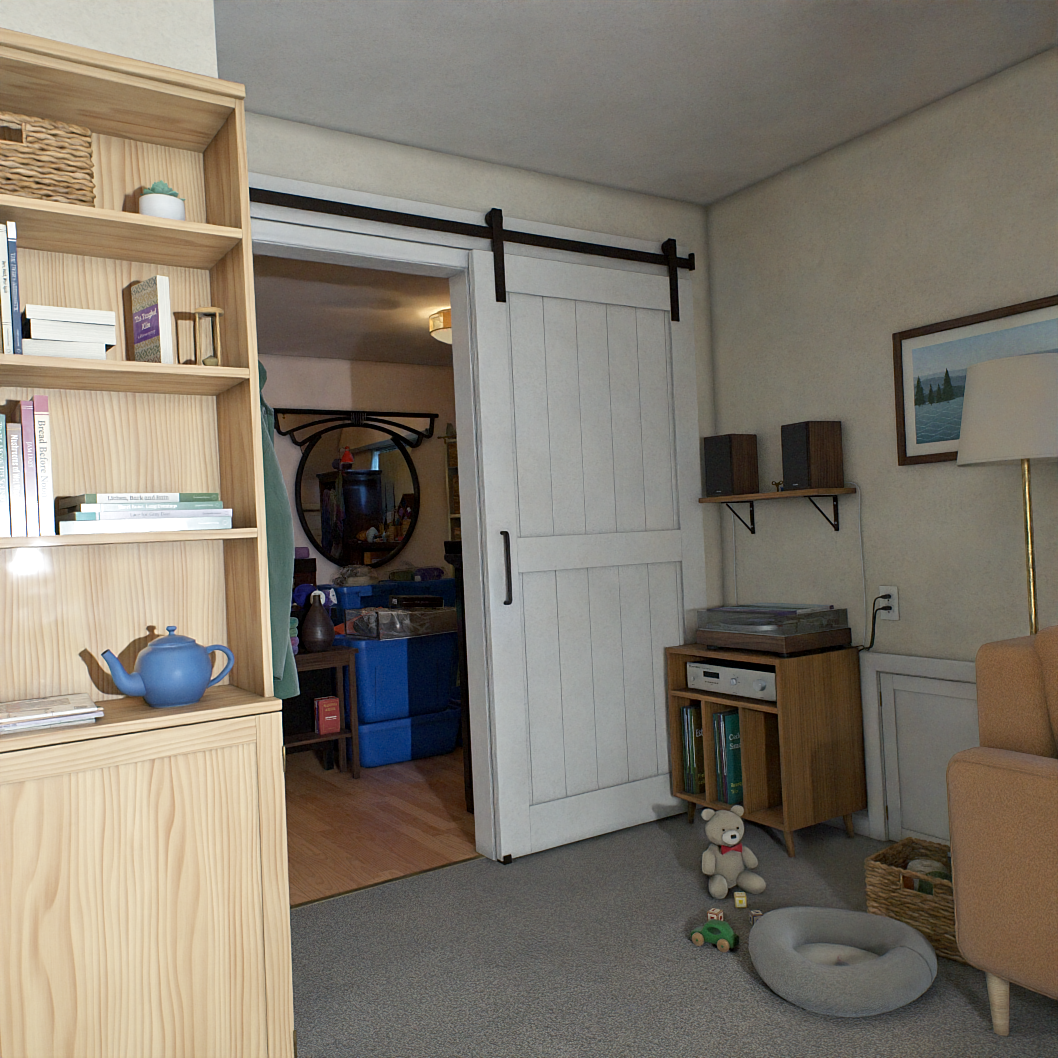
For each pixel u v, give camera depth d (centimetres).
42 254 187.2
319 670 463.2
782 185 354.5
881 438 322.6
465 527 332.1
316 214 294.3
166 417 198.8
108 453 192.5
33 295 186.1
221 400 200.8
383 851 339.6
